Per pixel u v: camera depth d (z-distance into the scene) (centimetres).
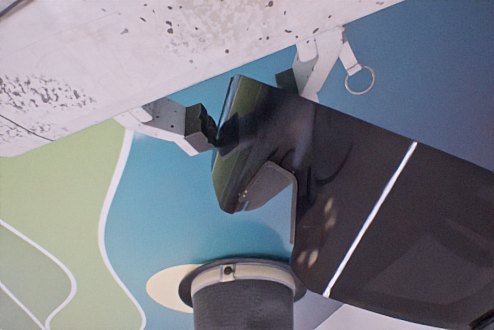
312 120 8.1
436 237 7.0
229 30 7.0
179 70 8.0
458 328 7.6
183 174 36.5
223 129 12.6
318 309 67.7
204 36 7.1
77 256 49.8
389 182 7.1
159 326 74.1
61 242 46.8
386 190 7.2
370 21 24.3
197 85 28.1
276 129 9.0
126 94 8.6
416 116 31.0
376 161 7.1
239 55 7.7
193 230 45.0
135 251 49.0
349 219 7.8
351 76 27.7
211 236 46.2
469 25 24.7
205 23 6.8
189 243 47.5
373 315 55.7
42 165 35.1
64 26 6.6
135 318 70.0
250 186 10.0
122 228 44.3
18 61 7.3
